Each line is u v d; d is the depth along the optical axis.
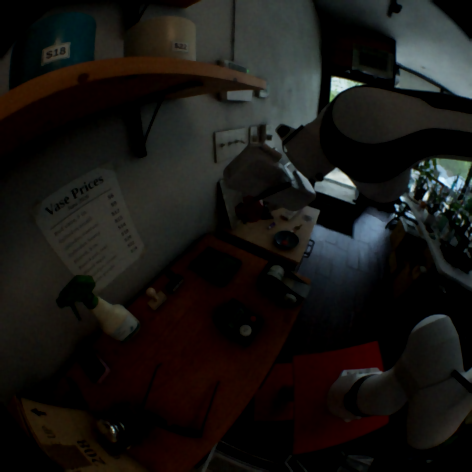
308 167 0.231
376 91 0.076
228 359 0.336
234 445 0.484
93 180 0.253
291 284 0.470
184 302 0.453
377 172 0.101
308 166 0.230
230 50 0.368
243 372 0.311
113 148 0.266
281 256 0.662
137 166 0.339
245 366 0.323
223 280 0.503
